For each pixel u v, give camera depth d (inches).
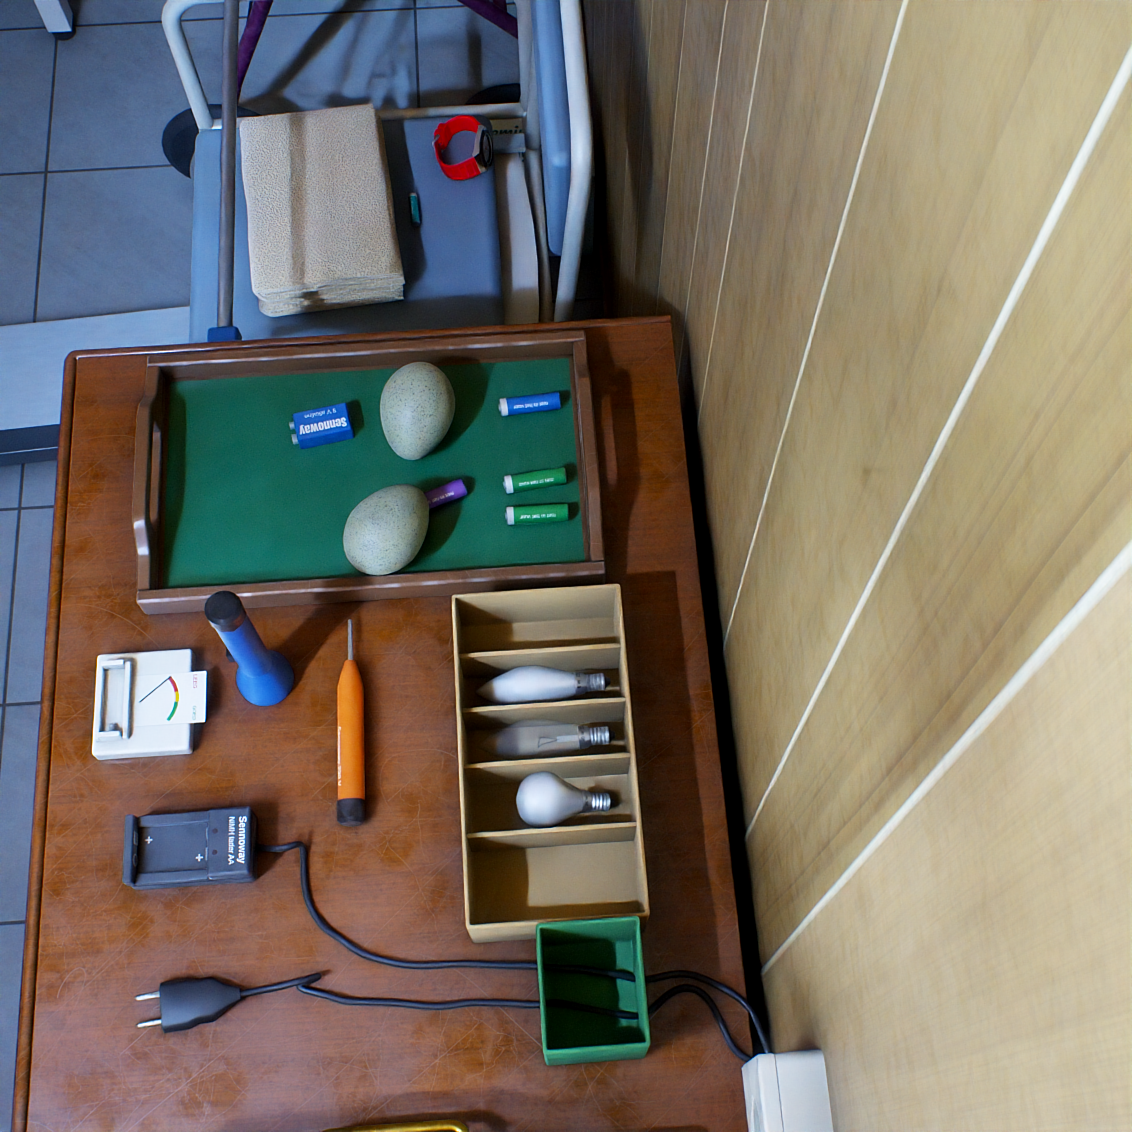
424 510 45.12
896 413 23.20
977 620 19.66
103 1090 40.49
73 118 96.89
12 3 100.55
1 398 83.97
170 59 98.79
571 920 39.83
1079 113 15.07
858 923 28.62
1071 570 16.13
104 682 44.30
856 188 24.87
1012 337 17.55
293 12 100.39
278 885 42.65
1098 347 14.98
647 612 45.93
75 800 43.57
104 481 47.55
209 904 42.43
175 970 41.72
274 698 44.29
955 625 20.71
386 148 72.44
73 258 92.74
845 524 27.45
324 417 47.41
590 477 45.55
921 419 21.77
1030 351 16.97
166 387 48.56
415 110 76.38
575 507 46.97
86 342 85.41
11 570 84.65
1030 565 17.44
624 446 48.14
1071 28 15.14
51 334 85.60
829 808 30.79
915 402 22.04
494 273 69.83
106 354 49.47
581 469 47.50
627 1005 41.26
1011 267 17.42
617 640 44.82
